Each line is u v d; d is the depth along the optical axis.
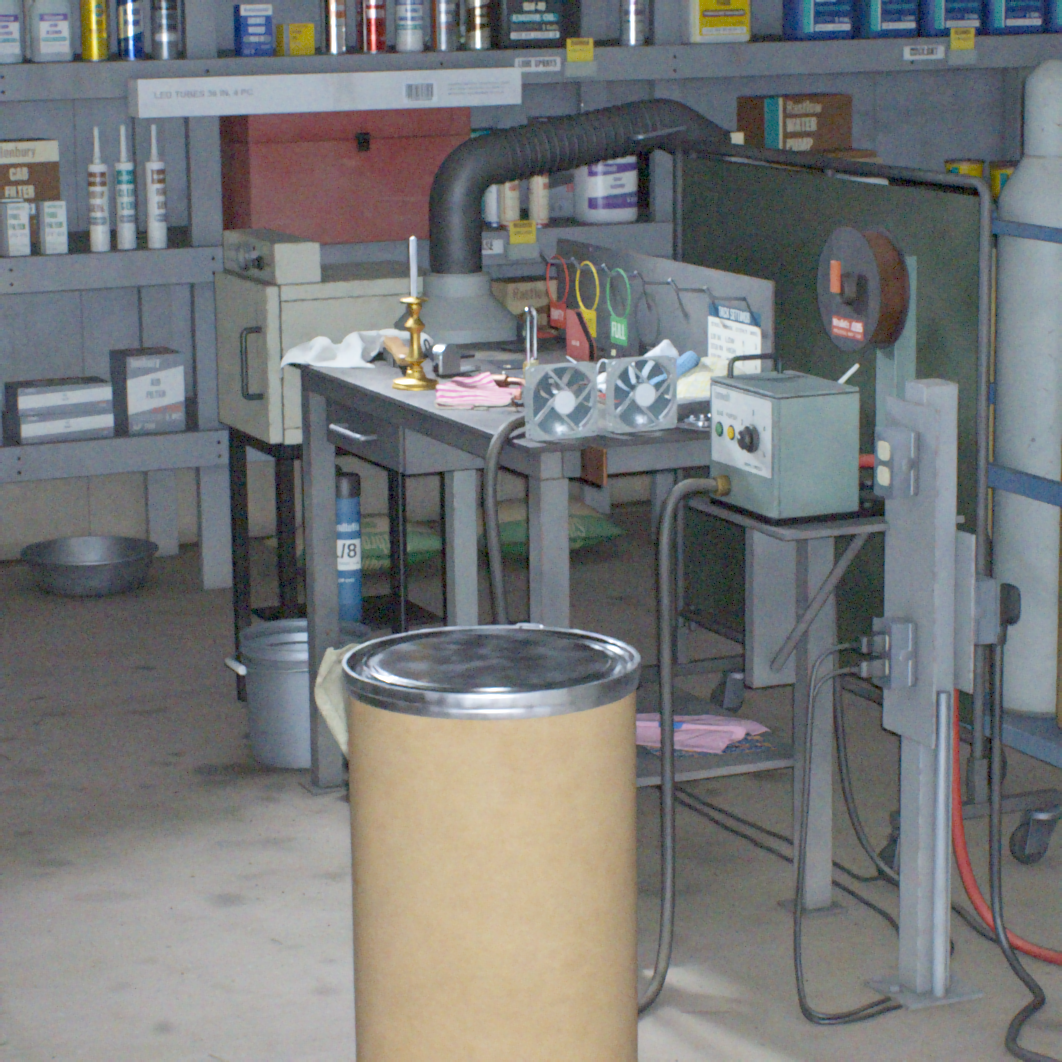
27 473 7.655
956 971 4.985
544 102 8.708
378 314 6.426
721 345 5.553
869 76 9.117
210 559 7.929
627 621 7.523
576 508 8.279
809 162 5.825
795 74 8.342
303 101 7.684
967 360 5.387
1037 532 5.839
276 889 5.453
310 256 6.344
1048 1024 4.740
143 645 7.331
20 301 8.191
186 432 7.819
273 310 6.331
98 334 8.292
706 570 6.393
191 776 6.189
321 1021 4.791
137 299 8.320
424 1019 4.266
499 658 4.363
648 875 5.508
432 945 4.239
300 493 8.605
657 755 5.300
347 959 5.078
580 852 4.238
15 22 7.499
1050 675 5.887
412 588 7.929
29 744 6.449
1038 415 5.798
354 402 5.699
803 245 5.893
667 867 4.933
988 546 8.374
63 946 5.160
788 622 5.137
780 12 8.963
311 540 5.986
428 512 8.773
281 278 6.327
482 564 8.217
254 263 6.377
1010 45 8.599
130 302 8.314
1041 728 5.836
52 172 7.902
